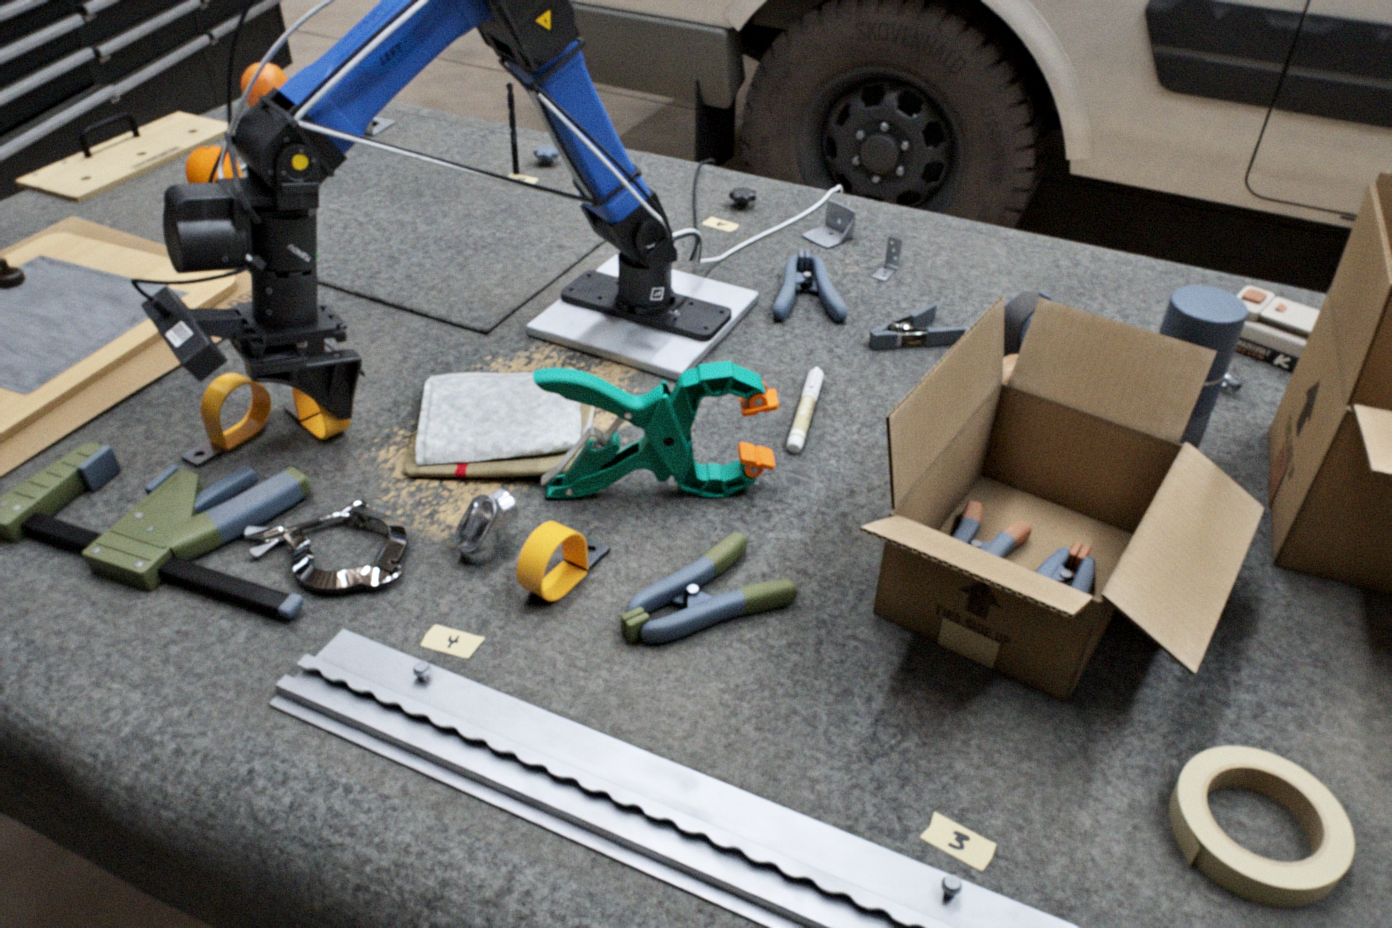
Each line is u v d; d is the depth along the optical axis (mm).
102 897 1556
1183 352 919
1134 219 3373
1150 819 767
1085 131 2477
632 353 1203
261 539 975
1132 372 940
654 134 3834
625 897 713
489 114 3952
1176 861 741
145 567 910
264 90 1714
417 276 1346
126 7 2971
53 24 2704
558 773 771
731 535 957
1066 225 3330
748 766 795
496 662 868
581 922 698
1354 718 841
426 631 892
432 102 4034
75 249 1361
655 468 1008
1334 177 2309
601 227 1192
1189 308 932
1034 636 828
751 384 955
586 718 826
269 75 1714
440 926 716
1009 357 1185
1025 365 984
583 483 1014
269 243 947
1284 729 831
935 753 807
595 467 1006
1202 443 1117
